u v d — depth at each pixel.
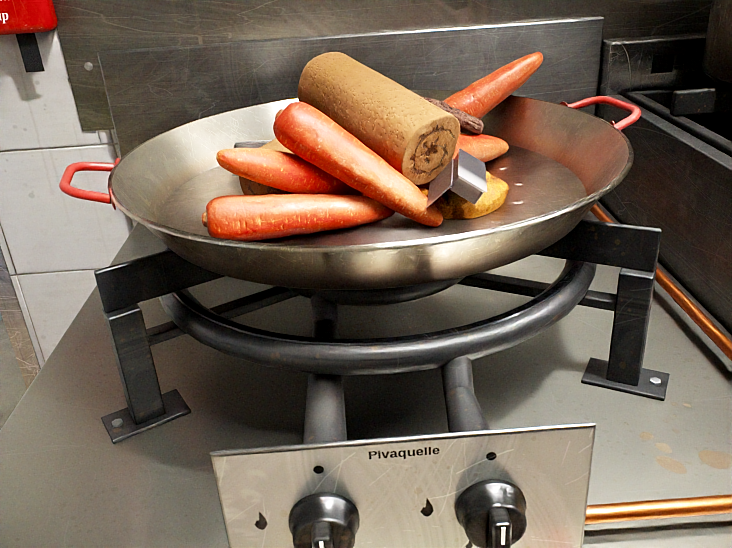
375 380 0.644
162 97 0.966
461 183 0.534
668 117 0.832
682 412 0.578
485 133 0.791
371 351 0.498
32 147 1.009
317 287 0.486
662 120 0.835
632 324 0.583
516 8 0.951
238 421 0.602
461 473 0.401
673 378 0.620
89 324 0.773
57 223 1.064
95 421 0.615
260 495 0.402
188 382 0.660
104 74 0.948
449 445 0.391
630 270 0.571
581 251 0.586
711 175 0.703
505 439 0.391
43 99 0.979
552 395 0.608
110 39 0.945
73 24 0.934
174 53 0.940
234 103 0.974
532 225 0.456
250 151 0.537
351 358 0.498
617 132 0.626
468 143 0.674
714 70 0.808
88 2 0.923
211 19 0.939
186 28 0.943
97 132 1.004
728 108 0.820
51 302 1.125
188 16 0.936
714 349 0.657
